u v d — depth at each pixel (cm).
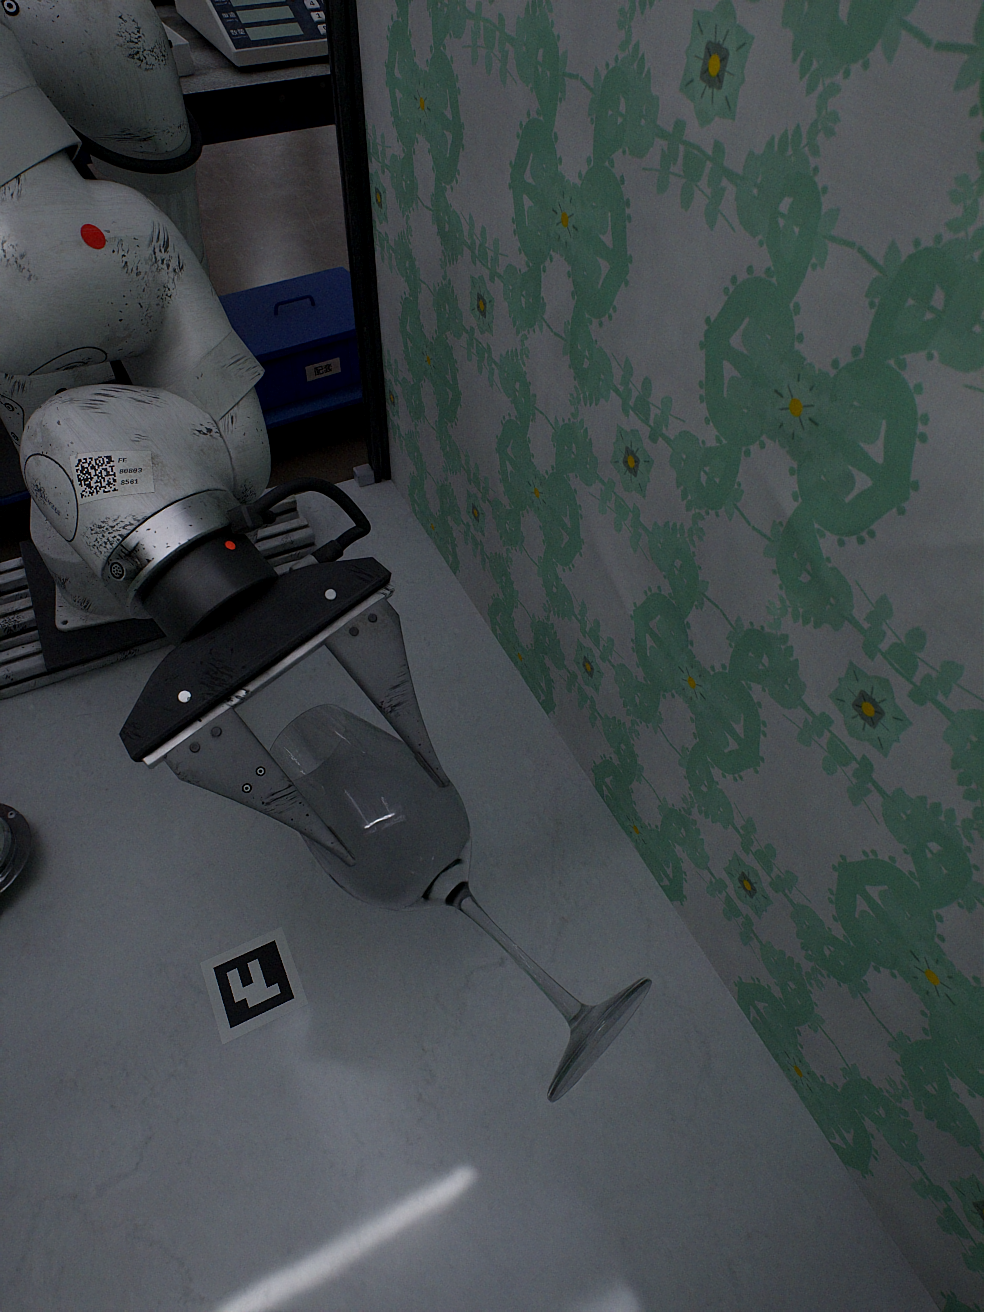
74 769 69.8
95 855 65.0
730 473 40.3
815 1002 49.7
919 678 33.9
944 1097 41.6
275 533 84.9
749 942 54.7
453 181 56.4
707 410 40.3
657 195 38.3
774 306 34.2
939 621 32.0
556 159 44.6
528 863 65.8
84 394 38.7
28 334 36.4
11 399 59.7
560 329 50.2
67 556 70.3
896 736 36.1
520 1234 50.4
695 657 48.9
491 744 72.8
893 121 26.9
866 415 31.8
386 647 41.8
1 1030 56.7
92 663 75.8
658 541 48.3
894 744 36.4
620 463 49.2
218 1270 48.8
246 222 300.3
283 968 59.9
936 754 34.4
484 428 65.9
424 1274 49.0
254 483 44.5
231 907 62.7
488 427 65.1
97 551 38.4
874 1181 50.5
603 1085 55.8
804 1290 49.1
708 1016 58.8
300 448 217.5
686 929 62.8
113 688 75.3
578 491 55.1
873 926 42.1
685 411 41.9
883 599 34.2
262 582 39.8
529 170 47.4
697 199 36.1
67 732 72.1
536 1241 50.2
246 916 62.3
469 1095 55.1
